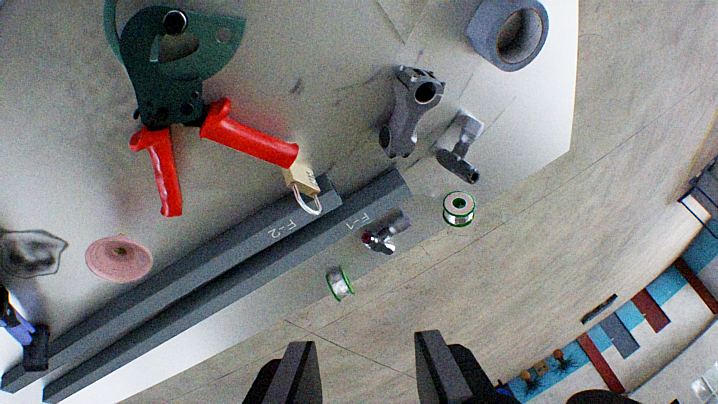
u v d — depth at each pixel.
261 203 0.534
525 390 12.458
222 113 0.369
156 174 0.393
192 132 0.408
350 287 0.699
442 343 0.085
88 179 0.387
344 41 0.400
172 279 0.528
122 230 0.463
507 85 0.543
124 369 0.736
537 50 0.452
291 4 0.346
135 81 0.312
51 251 0.431
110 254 0.442
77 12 0.259
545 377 13.444
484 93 0.539
